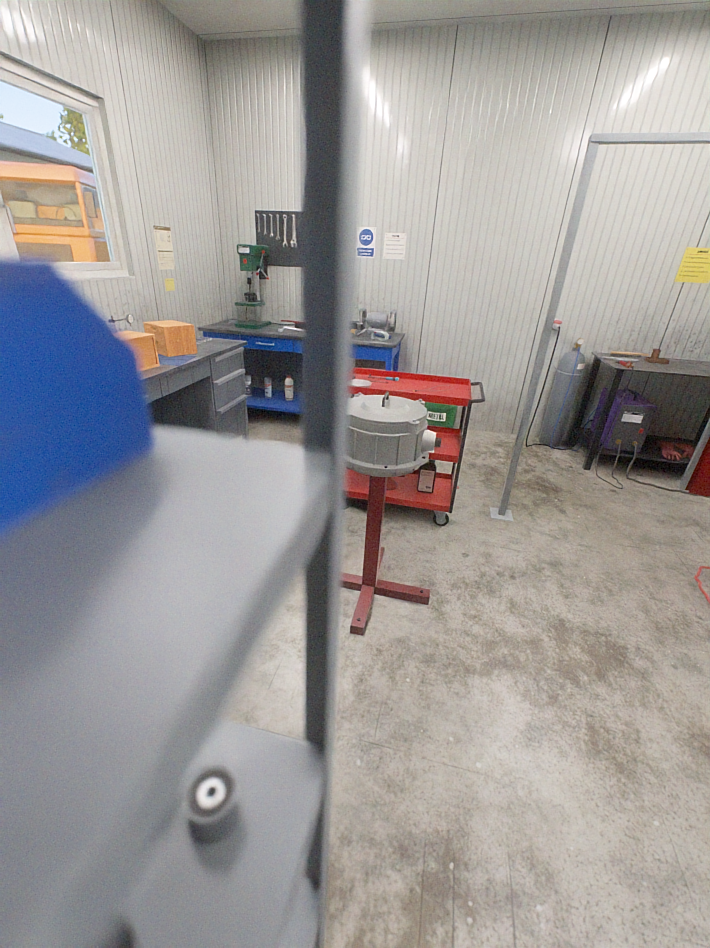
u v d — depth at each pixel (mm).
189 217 3518
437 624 1938
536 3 2702
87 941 103
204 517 232
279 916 364
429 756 1420
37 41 2143
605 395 3587
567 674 1728
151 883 380
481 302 3717
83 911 100
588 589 2191
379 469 1596
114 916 113
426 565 2311
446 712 1561
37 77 2212
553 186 3251
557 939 1045
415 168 3409
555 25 2875
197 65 3343
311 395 304
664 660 1810
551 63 2959
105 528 220
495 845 1209
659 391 3688
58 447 232
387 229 3645
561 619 1997
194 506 242
